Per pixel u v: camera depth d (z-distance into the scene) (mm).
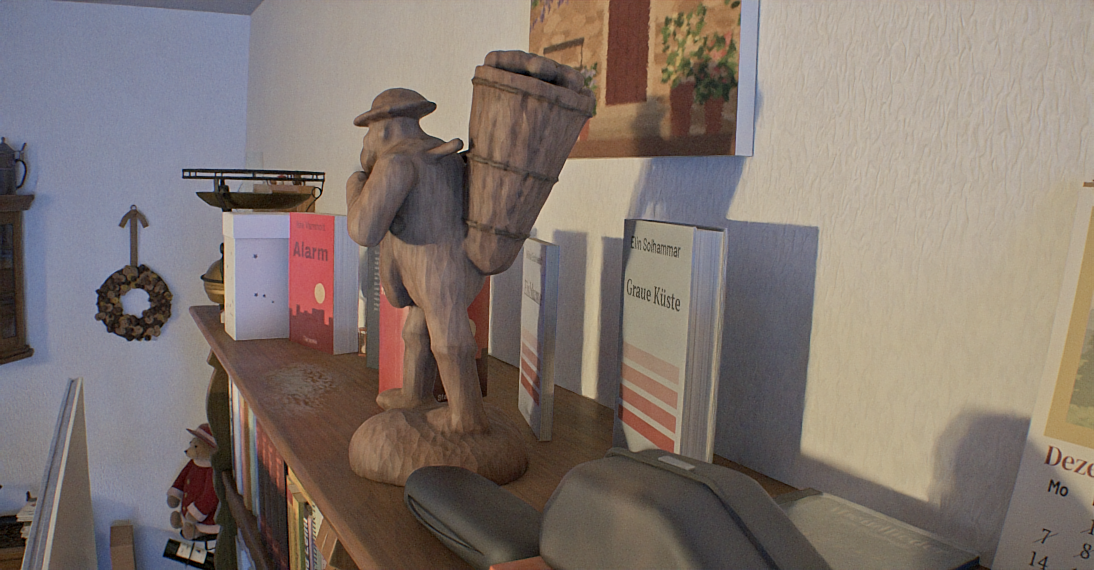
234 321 1178
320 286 1128
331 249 1103
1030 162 488
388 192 606
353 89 1757
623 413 722
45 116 2668
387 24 1555
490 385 988
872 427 604
